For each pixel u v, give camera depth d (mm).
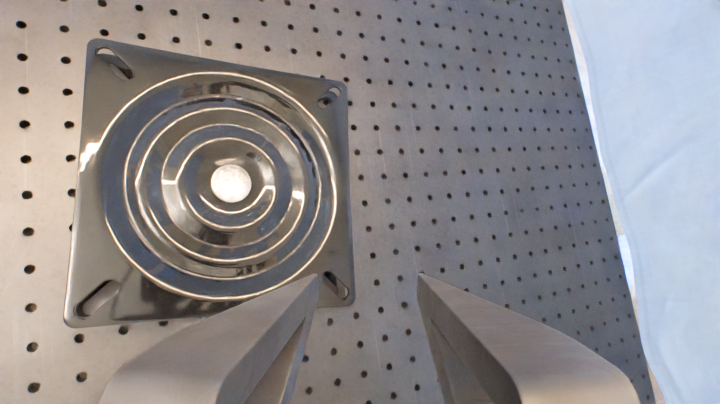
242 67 332
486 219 448
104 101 283
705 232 470
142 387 67
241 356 77
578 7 579
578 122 552
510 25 528
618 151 540
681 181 482
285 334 105
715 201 456
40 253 272
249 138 330
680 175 482
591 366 71
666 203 499
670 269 503
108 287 285
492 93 490
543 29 557
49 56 295
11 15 290
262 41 371
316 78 360
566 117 543
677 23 480
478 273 429
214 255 302
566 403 65
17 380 255
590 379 68
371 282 373
